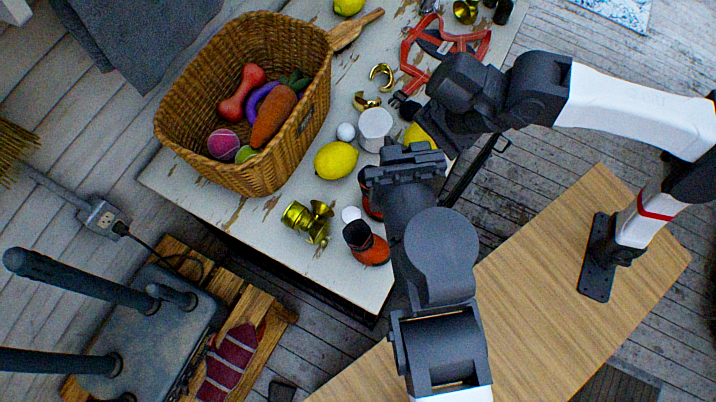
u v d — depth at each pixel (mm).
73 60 549
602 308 736
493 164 1534
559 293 750
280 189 781
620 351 1247
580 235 798
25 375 703
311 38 759
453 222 282
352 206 758
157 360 768
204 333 801
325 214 720
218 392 820
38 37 477
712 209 1462
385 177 357
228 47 769
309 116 723
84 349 866
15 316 631
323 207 713
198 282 913
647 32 1864
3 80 455
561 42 1810
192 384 834
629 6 1930
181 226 1048
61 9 410
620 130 421
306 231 712
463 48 921
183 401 819
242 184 689
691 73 1760
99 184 713
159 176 793
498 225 1432
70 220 681
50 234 651
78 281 565
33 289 653
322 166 736
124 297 694
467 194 1482
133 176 793
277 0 972
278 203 769
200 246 1191
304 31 749
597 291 740
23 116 511
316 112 758
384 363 700
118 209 735
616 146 1574
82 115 609
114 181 744
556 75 417
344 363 1242
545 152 1558
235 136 766
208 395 816
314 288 1323
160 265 871
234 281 928
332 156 732
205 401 810
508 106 439
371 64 912
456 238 277
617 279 759
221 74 786
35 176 547
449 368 304
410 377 307
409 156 352
